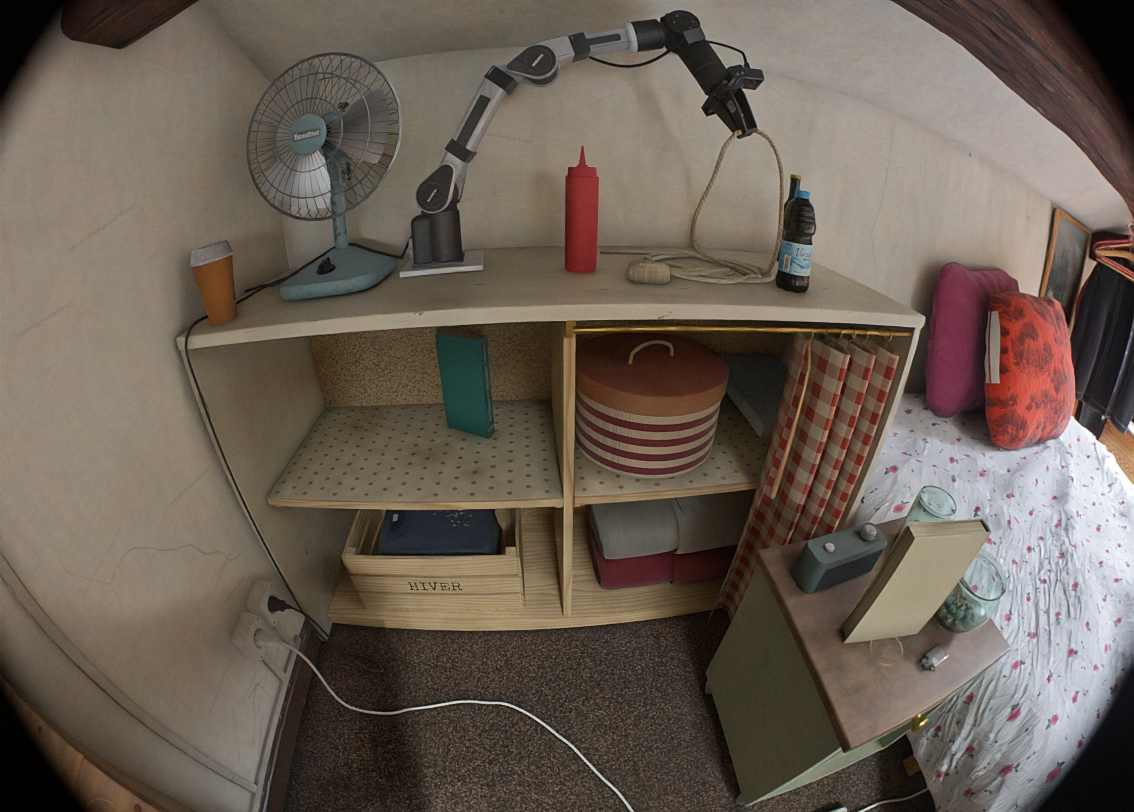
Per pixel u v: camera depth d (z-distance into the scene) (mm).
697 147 858
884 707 341
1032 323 747
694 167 880
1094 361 951
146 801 84
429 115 788
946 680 339
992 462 835
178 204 489
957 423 1016
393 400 1078
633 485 814
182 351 529
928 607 391
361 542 995
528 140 835
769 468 733
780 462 693
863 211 933
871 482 821
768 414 811
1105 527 477
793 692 464
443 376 928
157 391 481
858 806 469
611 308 559
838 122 820
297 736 652
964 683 323
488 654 917
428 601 953
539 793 617
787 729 455
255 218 737
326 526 1013
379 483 811
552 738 731
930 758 409
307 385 970
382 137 573
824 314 581
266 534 729
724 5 566
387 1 532
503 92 627
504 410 1057
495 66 592
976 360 911
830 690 384
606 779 643
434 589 932
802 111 812
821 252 985
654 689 829
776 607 548
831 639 449
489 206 896
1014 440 809
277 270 853
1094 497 590
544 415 1037
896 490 772
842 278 790
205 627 506
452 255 751
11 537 172
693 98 803
